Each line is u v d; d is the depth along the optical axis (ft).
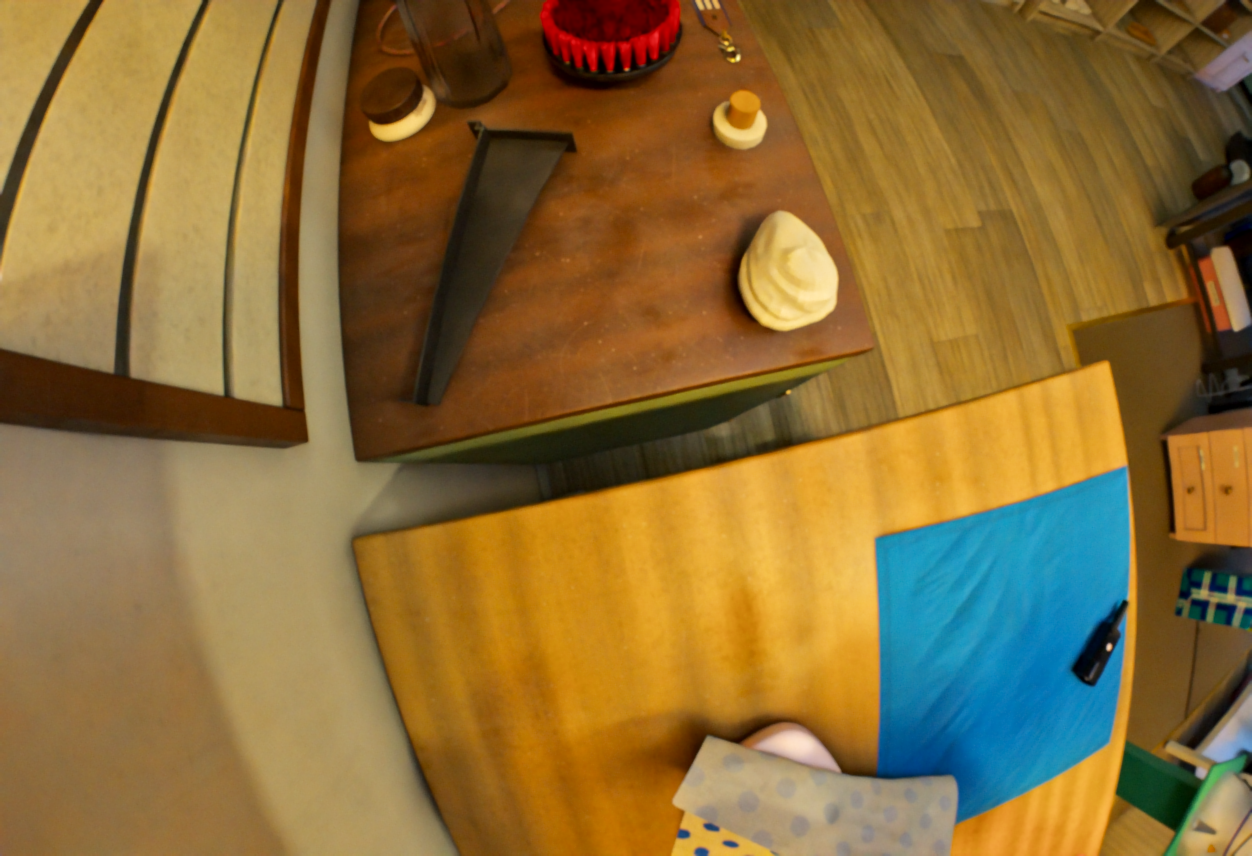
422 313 1.254
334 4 1.198
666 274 1.268
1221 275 3.715
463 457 1.785
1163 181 4.494
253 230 0.803
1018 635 1.041
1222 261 3.742
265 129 0.827
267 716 0.626
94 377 0.389
